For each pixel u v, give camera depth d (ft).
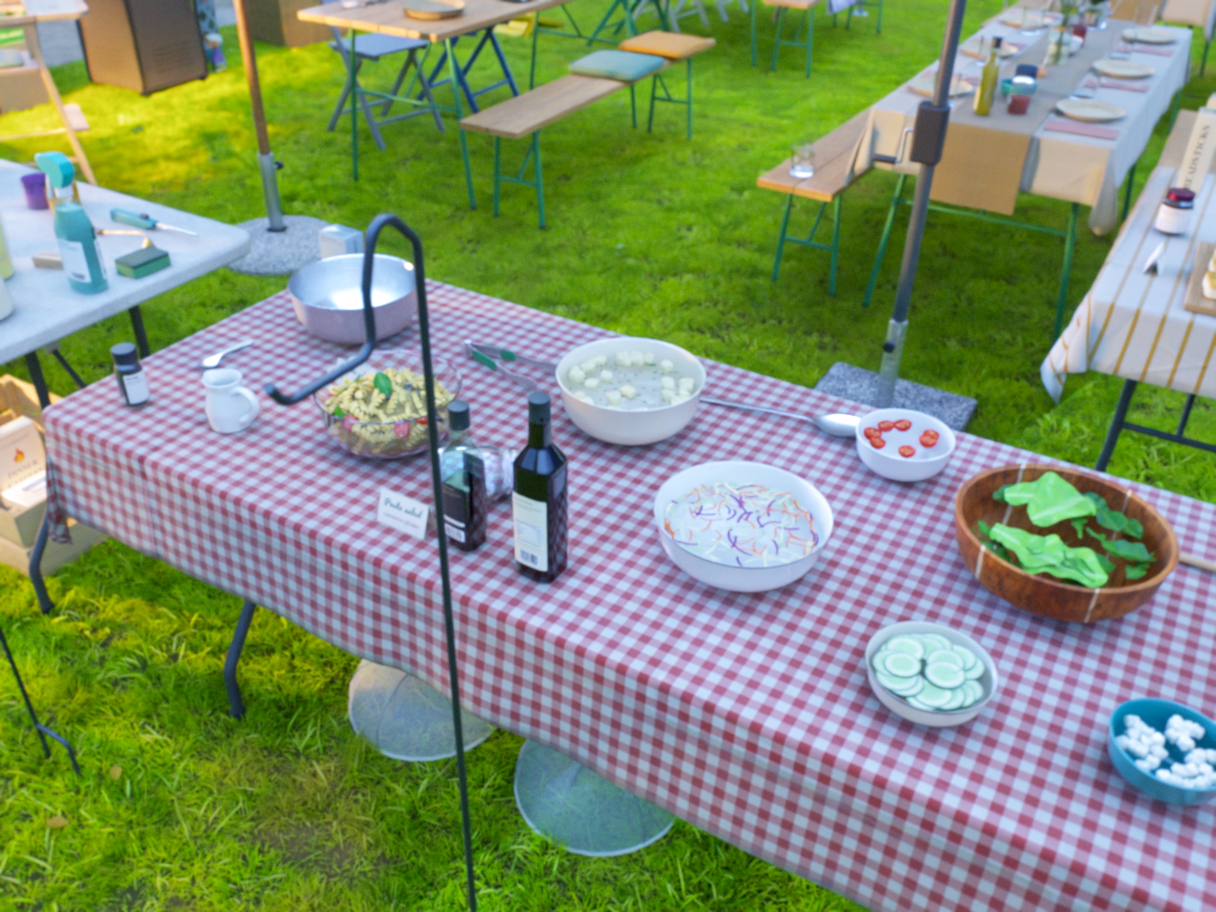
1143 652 4.476
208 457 5.549
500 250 13.898
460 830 6.469
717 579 4.554
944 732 4.092
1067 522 5.034
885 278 13.364
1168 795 3.710
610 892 6.236
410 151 17.084
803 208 15.303
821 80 21.073
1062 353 7.624
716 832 4.430
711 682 4.289
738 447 5.719
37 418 9.827
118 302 7.162
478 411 5.977
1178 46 13.386
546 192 15.709
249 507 5.220
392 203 15.206
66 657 7.732
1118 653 4.468
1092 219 10.243
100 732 7.102
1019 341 12.025
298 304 6.337
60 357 7.974
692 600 4.696
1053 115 10.773
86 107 18.839
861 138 11.058
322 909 6.003
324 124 18.178
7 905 6.057
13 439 8.888
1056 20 14.533
